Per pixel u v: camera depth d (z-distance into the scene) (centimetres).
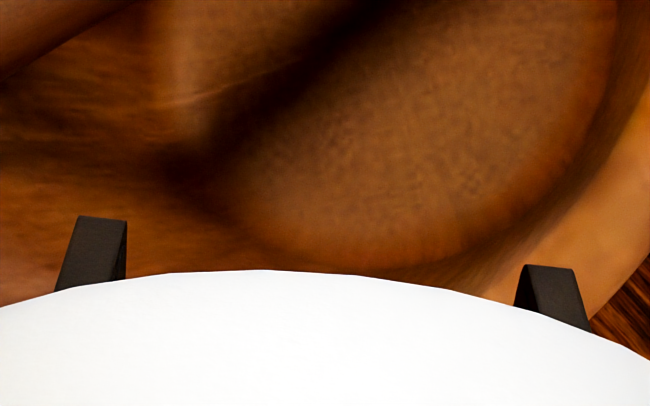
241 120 24.7
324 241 24.0
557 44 23.2
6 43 16.2
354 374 6.5
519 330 7.3
